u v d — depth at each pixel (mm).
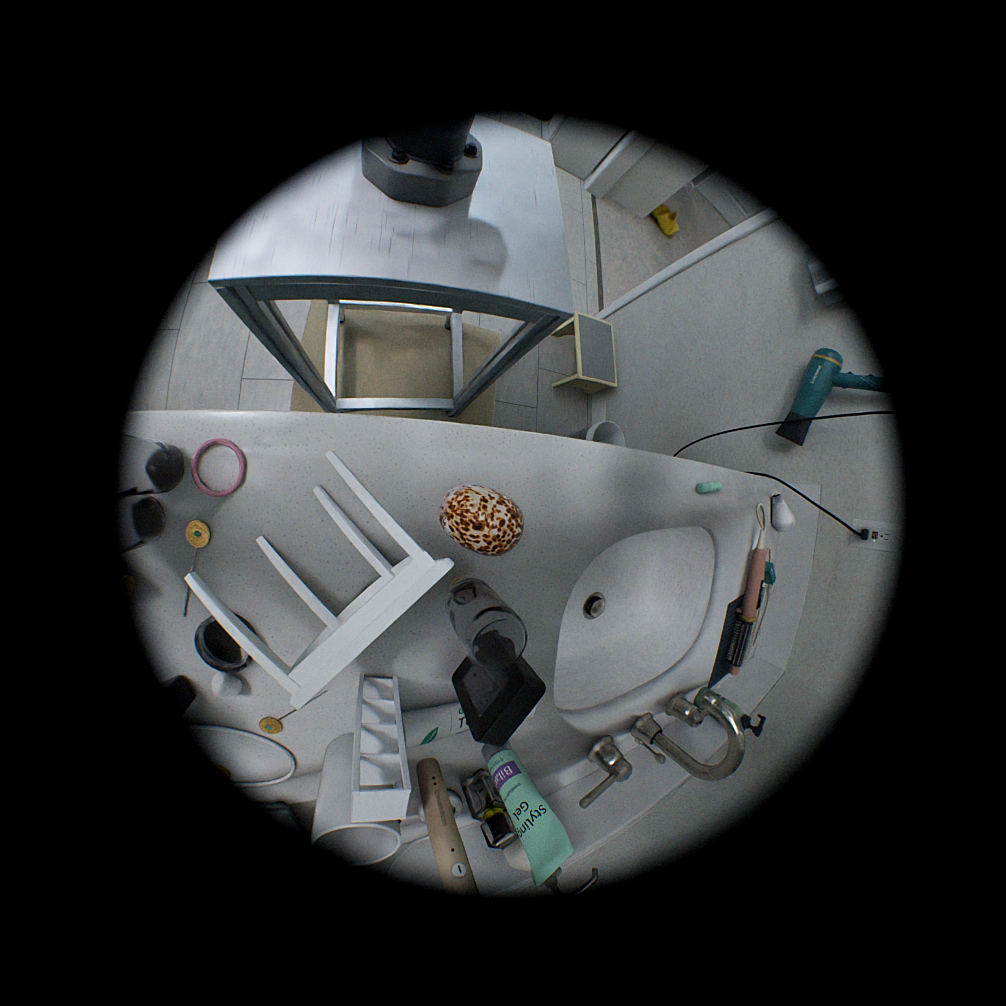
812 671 487
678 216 1699
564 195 1206
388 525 158
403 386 986
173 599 138
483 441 238
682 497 369
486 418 1133
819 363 438
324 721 193
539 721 295
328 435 186
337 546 195
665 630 553
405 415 998
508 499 226
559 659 494
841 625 444
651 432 1054
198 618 148
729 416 753
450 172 223
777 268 526
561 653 504
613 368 1164
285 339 343
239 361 722
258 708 168
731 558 467
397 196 236
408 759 228
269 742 167
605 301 1372
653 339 1006
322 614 174
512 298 323
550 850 149
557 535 279
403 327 957
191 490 144
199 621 148
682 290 846
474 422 1116
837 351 441
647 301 1007
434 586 230
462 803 248
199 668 146
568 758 328
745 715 389
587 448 287
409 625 223
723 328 730
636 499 325
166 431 130
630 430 1159
